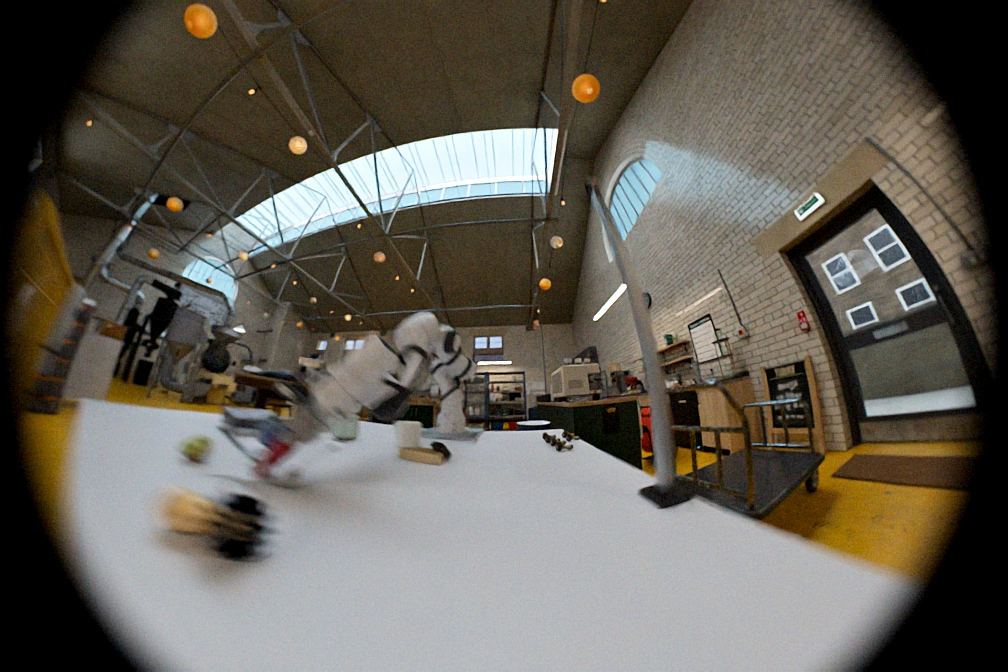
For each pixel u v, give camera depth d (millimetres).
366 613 66
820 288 903
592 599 87
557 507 250
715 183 1828
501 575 124
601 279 6386
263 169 3328
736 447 1418
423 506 251
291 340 9562
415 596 92
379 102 2884
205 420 327
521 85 2913
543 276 8615
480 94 3137
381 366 359
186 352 2334
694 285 2630
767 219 1259
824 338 843
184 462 123
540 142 5685
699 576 74
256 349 8073
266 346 8477
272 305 9217
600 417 1738
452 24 1544
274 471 234
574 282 8747
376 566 116
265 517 97
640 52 1739
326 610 57
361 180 6391
